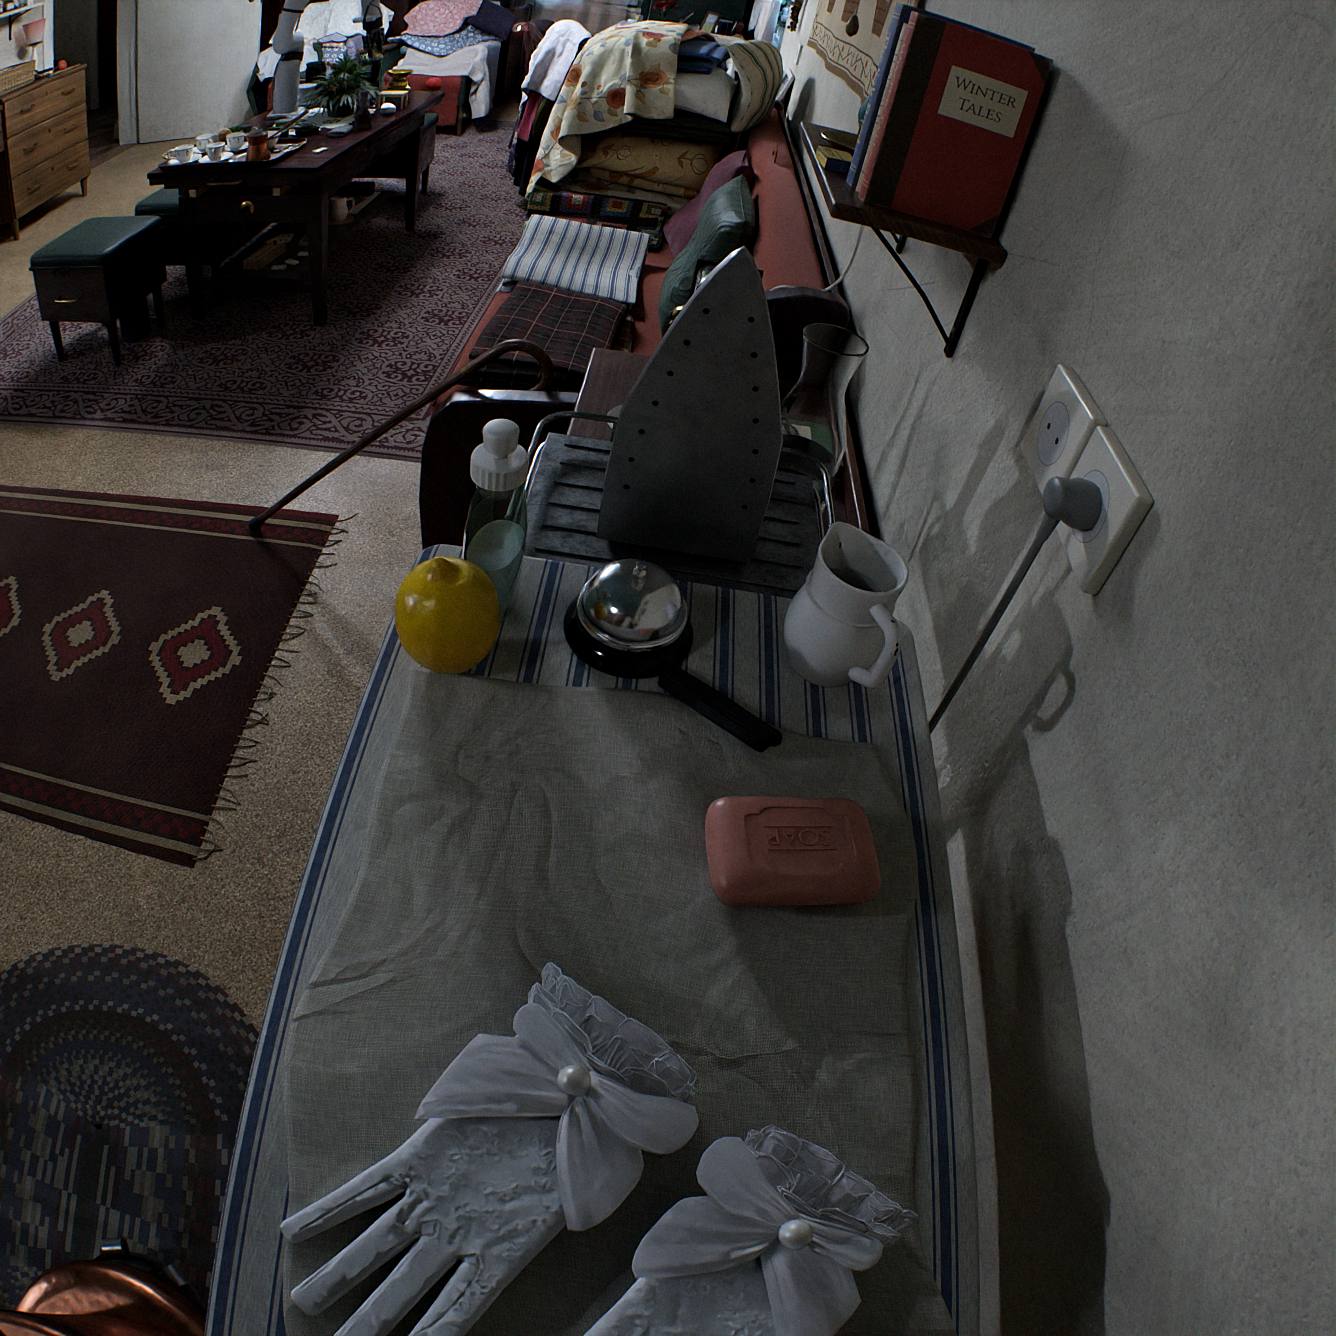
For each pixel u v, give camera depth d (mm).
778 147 2062
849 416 1264
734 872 421
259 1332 237
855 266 1342
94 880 1141
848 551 536
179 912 1152
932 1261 314
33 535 1611
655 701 522
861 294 1279
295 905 390
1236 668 368
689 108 2069
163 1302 574
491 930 403
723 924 428
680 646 546
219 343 2278
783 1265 291
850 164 781
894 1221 316
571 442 716
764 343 498
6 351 2133
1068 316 588
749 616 589
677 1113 332
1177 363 440
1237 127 355
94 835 1192
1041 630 593
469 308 2612
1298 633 324
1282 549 340
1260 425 360
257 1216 277
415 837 429
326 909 391
